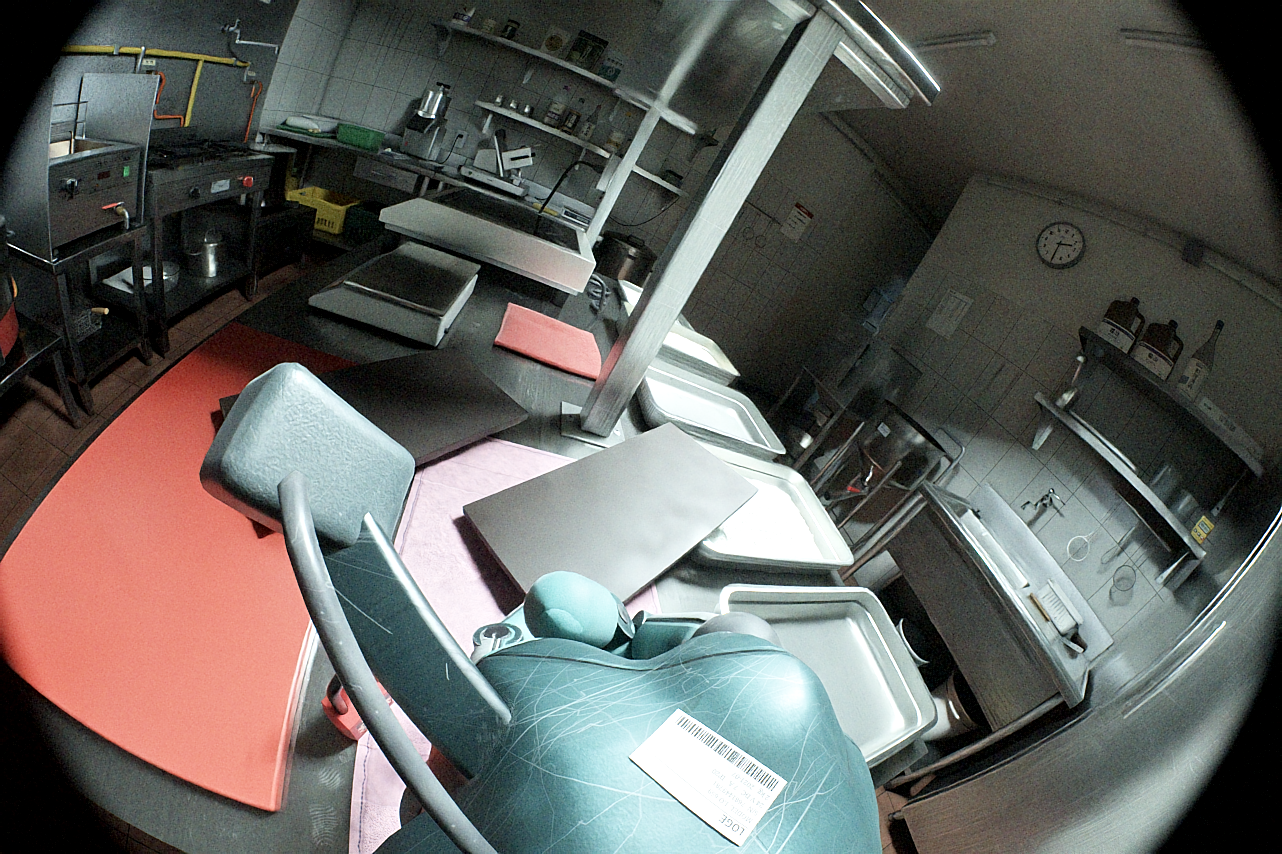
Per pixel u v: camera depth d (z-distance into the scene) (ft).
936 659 4.465
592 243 3.832
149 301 2.468
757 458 1.892
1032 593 2.995
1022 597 2.811
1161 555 1.930
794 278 10.448
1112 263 3.090
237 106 3.306
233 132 3.570
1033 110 2.938
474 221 2.222
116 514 0.356
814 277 10.509
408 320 1.462
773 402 12.980
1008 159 4.463
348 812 0.334
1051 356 4.109
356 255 1.914
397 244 2.277
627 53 6.516
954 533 3.567
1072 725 1.392
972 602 3.156
